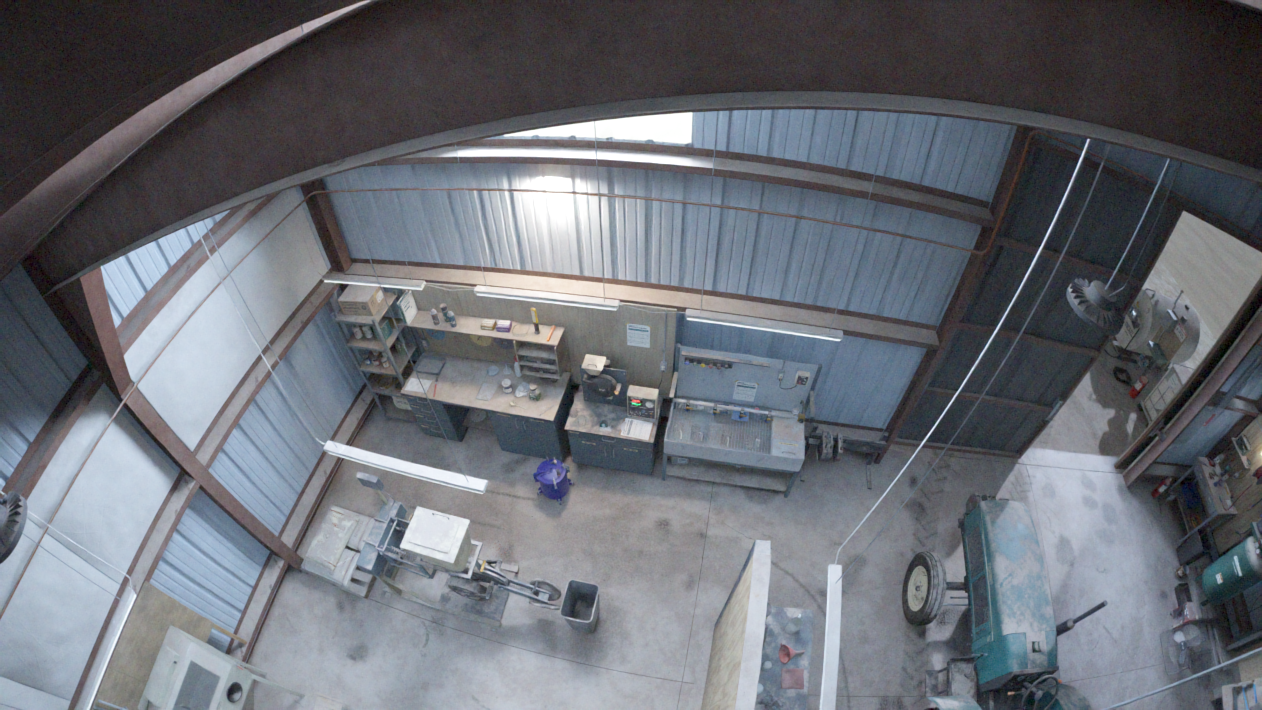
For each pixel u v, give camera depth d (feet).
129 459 8.666
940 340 14.301
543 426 17.134
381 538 13.374
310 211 14.959
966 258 12.372
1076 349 13.526
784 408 17.098
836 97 2.212
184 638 8.855
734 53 2.256
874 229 11.703
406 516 17.289
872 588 15.192
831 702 6.847
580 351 17.131
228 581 12.356
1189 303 26.683
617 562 16.286
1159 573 13.252
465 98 2.686
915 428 18.342
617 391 16.609
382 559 13.521
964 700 9.702
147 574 8.637
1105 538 15.004
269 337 14.041
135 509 8.787
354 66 2.573
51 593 5.728
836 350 15.844
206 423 11.591
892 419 17.517
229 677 9.266
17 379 5.397
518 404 17.032
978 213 10.804
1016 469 17.856
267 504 14.465
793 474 16.738
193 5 0.920
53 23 0.506
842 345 15.591
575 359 17.469
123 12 0.693
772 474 17.927
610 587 15.692
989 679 9.922
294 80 2.660
